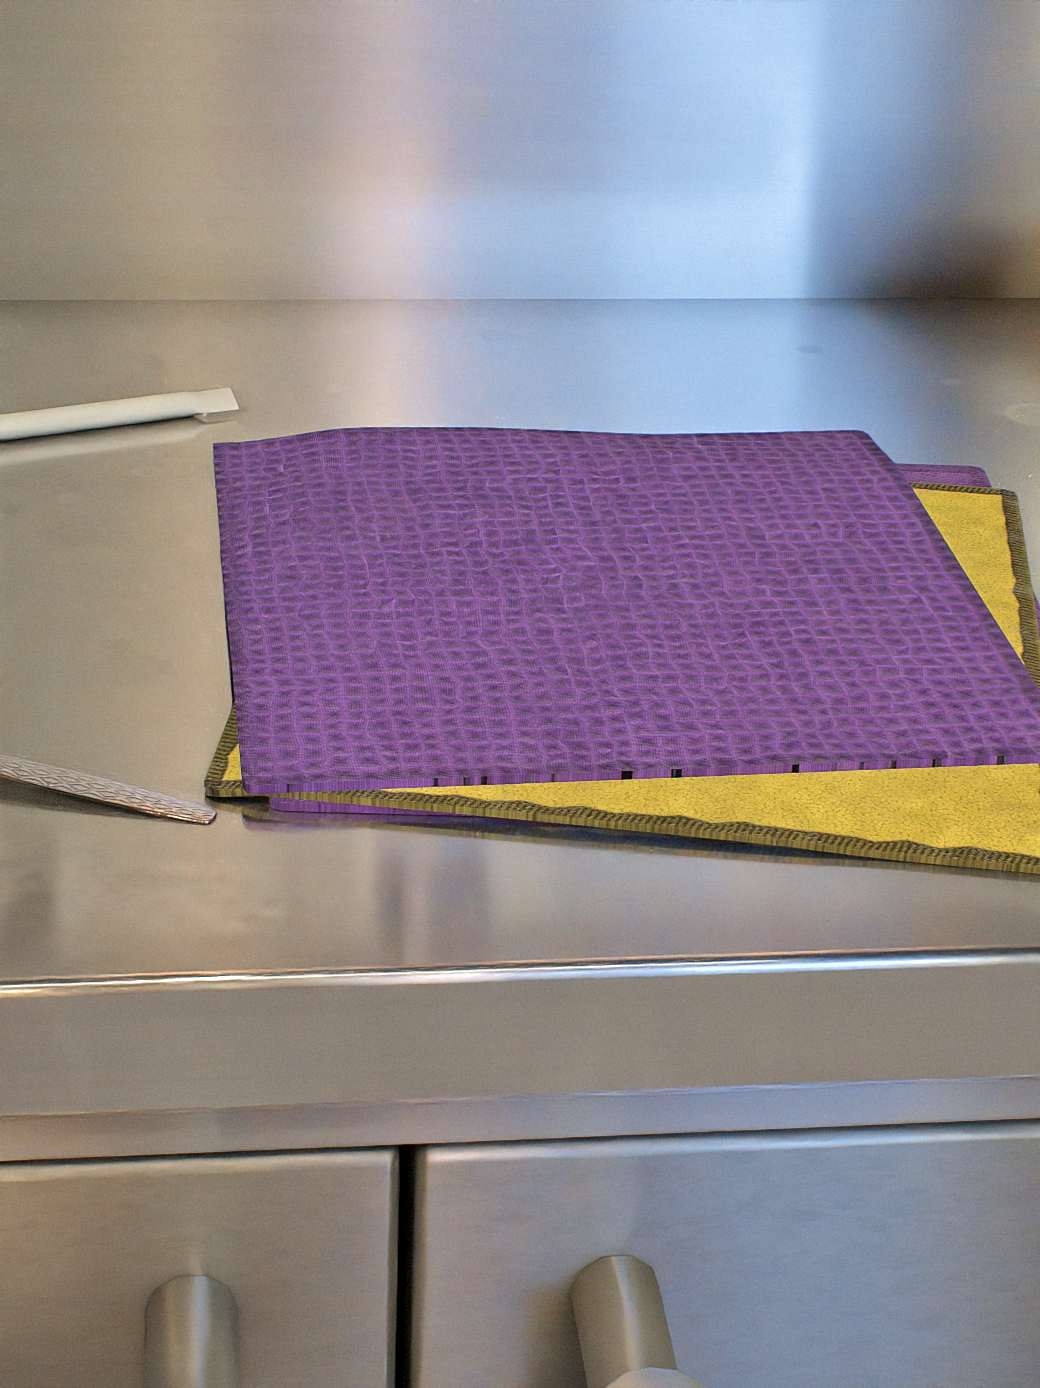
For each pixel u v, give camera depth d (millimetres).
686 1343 578
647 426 751
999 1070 541
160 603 642
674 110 811
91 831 550
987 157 830
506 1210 553
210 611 640
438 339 803
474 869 544
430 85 798
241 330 803
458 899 534
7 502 689
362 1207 548
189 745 583
